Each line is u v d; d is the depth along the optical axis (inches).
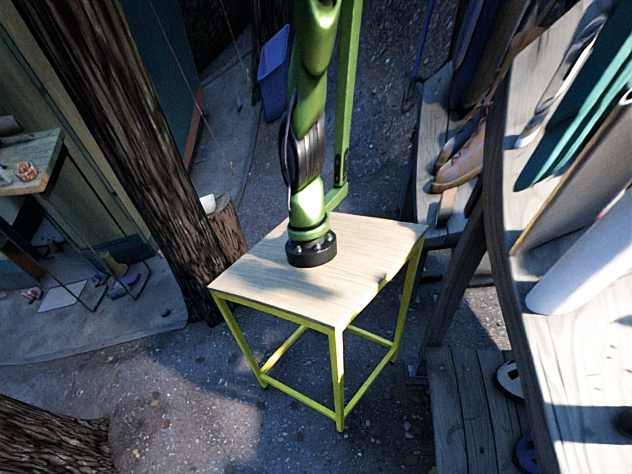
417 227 24.46
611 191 13.50
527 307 13.79
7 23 63.41
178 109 102.27
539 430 12.21
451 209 33.00
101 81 32.45
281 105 97.30
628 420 10.45
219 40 126.37
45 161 57.57
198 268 50.99
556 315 13.20
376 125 79.27
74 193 76.77
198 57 128.35
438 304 30.84
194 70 111.94
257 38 101.36
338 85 20.43
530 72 19.47
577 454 10.81
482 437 31.85
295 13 14.78
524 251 14.97
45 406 76.40
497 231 16.70
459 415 33.53
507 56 33.00
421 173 39.76
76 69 32.27
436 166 37.92
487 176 19.25
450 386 35.08
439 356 36.91
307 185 19.96
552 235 14.53
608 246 11.02
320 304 23.57
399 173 69.47
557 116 10.38
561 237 14.72
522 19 38.29
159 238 44.89
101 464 54.83
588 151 12.34
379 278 23.14
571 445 10.98
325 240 24.47
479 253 23.36
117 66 32.51
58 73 33.77
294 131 17.09
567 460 10.83
